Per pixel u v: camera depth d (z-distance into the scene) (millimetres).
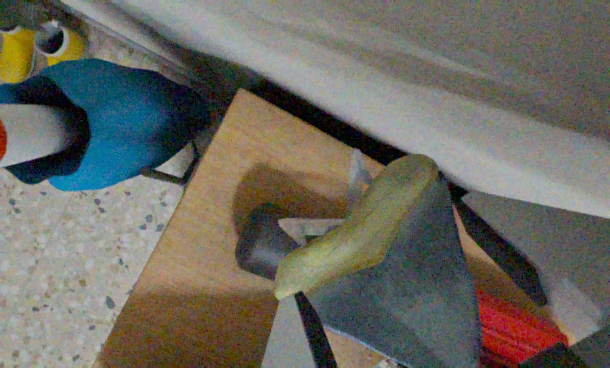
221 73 617
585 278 86
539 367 69
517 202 113
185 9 249
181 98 581
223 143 358
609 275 84
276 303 376
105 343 365
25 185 1303
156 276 363
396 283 119
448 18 90
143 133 389
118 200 1334
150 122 405
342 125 429
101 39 1284
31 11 650
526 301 399
